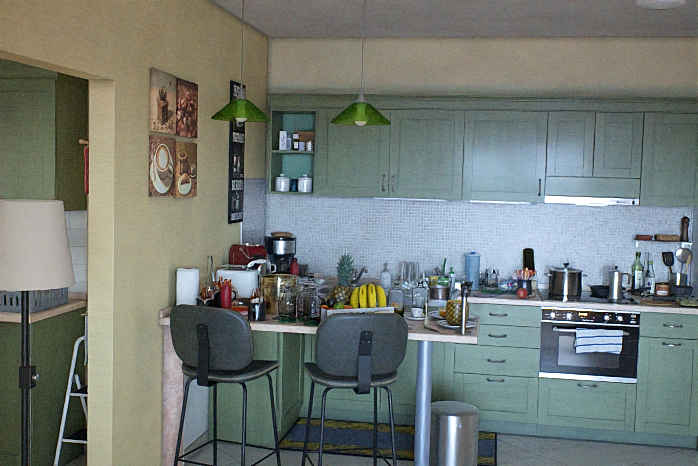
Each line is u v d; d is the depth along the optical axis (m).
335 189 5.740
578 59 5.744
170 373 4.372
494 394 5.401
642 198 5.393
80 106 4.664
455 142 5.578
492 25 5.391
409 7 4.893
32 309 4.326
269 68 6.125
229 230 5.389
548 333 5.309
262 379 5.046
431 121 5.604
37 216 2.507
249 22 5.522
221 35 5.085
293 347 5.324
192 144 4.622
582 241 5.811
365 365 3.959
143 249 4.072
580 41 5.734
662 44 5.643
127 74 3.820
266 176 6.181
